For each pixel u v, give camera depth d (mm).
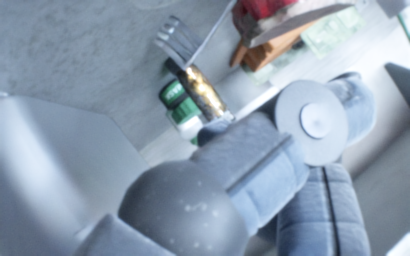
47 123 108
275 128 53
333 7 138
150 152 552
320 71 575
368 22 588
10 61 86
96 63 135
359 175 600
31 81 106
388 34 589
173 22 145
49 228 84
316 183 67
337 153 56
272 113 55
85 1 89
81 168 110
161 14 135
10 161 86
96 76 148
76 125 137
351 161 601
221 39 243
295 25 156
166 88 256
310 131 54
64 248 83
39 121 103
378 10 591
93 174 117
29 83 106
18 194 84
